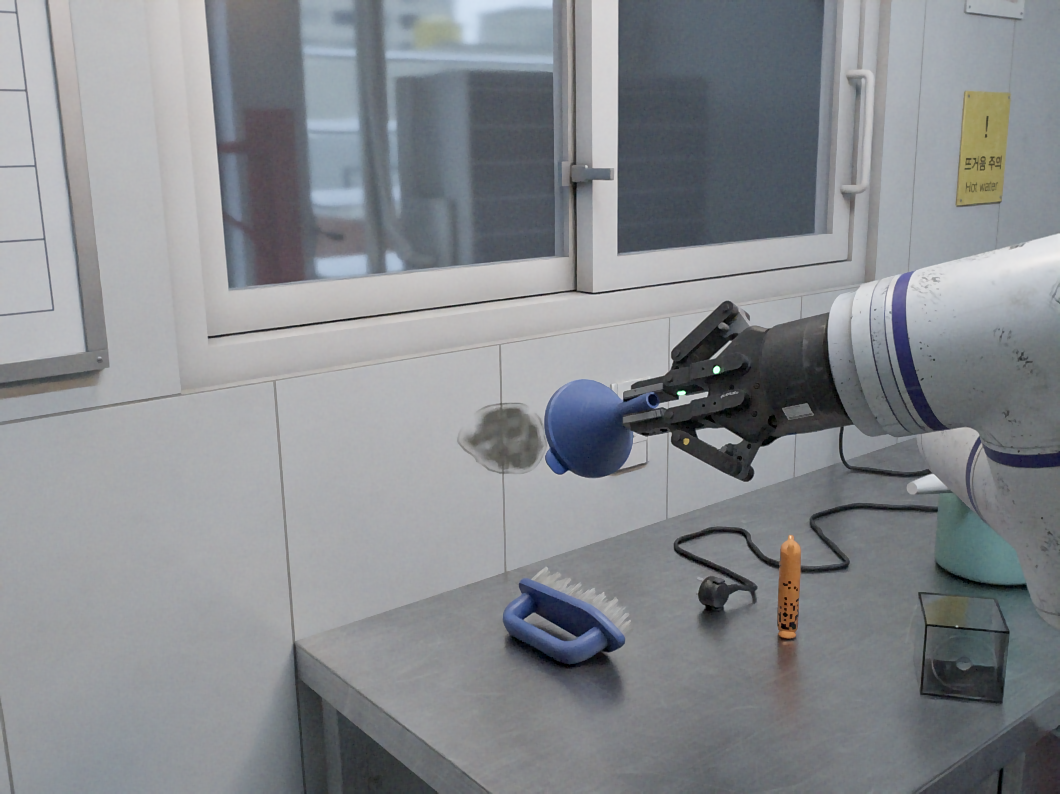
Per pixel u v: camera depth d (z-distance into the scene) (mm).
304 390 1127
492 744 959
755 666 1094
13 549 966
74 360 955
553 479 1379
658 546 1427
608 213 1398
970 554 1285
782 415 674
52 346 945
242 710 1145
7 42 882
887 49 1685
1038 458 583
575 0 1343
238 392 1079
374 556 1220
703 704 1022
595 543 1442
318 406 1141
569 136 1388
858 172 1721
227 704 1132
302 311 1186
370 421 1186
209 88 1077
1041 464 583
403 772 1303
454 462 1271
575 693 1046
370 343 1192
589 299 1392
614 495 1457
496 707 1023
